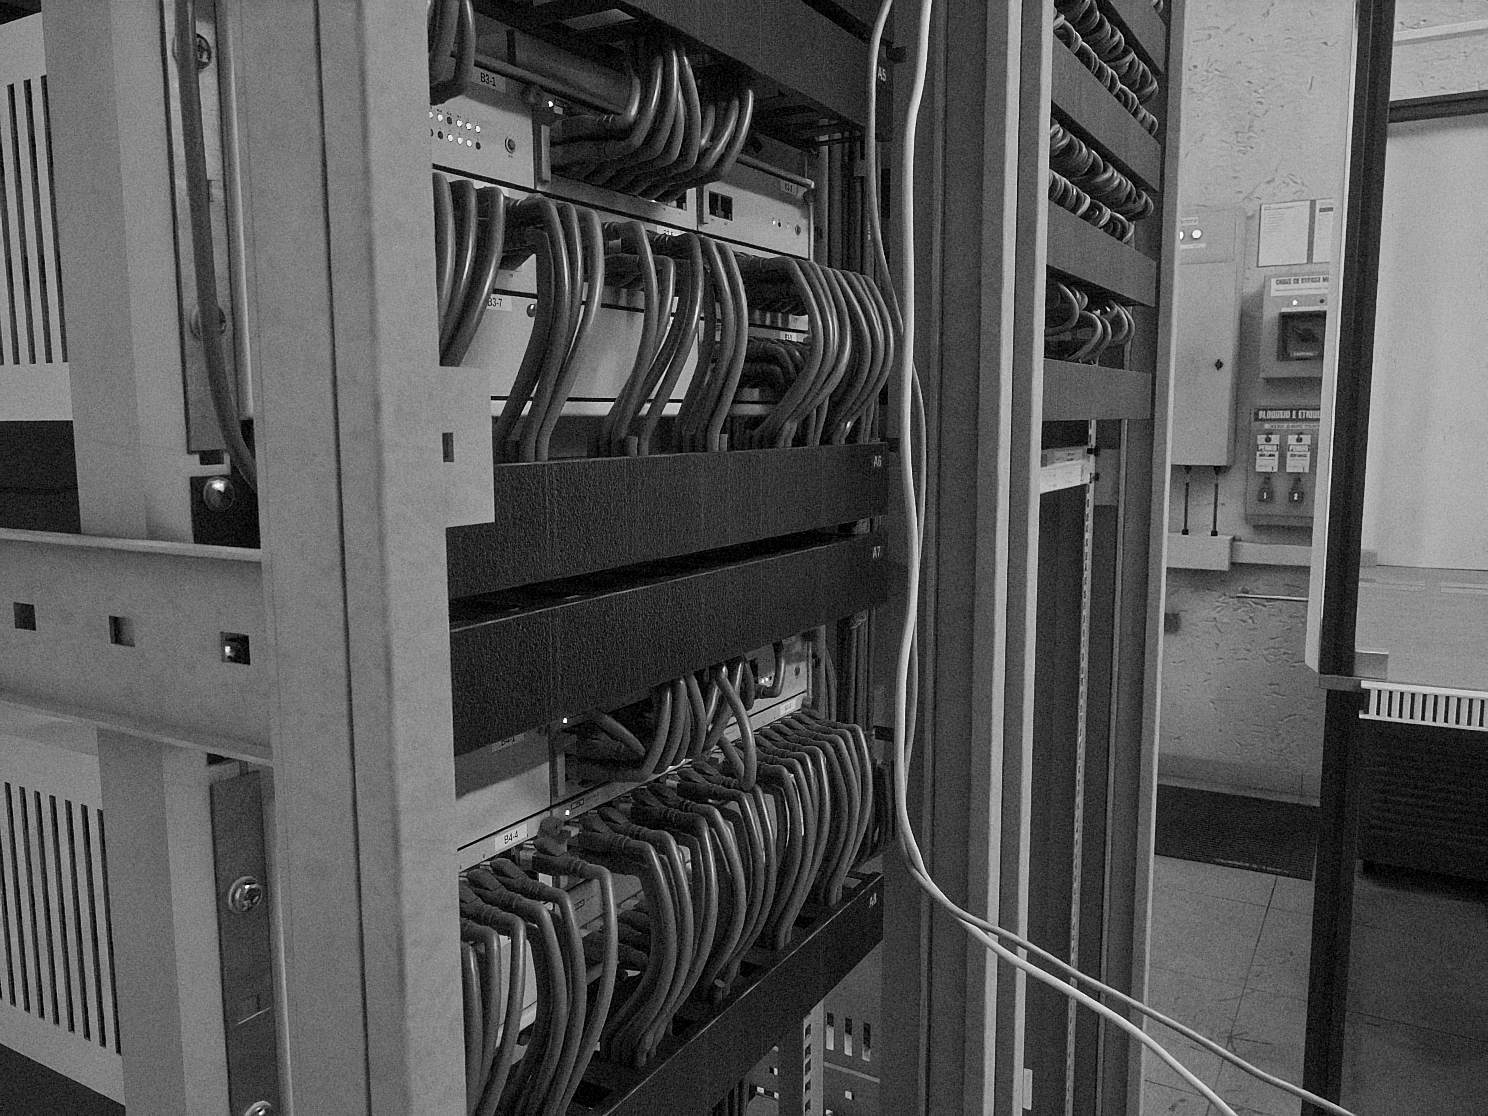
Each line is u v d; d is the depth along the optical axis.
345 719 0.318
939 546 0.792
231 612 0.359
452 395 0.345
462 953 0.451
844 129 0.708
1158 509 1.278
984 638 0.771
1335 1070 1.599
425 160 0.307
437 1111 0.333
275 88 0.304
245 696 0.360
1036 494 0.831
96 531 0.397
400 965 0.318
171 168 0.382
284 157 0.306
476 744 0.430
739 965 0.667
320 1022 0.338
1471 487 2.548
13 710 0.555
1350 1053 2.124
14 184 0.463
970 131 0.750
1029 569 0.827
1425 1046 2.146
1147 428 1.286
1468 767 2.731
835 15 0.687
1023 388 0.813
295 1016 0.346
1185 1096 1.992
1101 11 1.013
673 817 0.602
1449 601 2.131
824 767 0.711
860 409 0.712
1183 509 3.651
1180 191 1.241
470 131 0.492
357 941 0.326
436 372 0.315
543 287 0.461
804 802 0.683
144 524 0.383
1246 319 3.499
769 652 0.754
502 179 0.511
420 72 0.304
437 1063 0.332
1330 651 1.533
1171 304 1.248
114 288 0.377
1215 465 3.449
